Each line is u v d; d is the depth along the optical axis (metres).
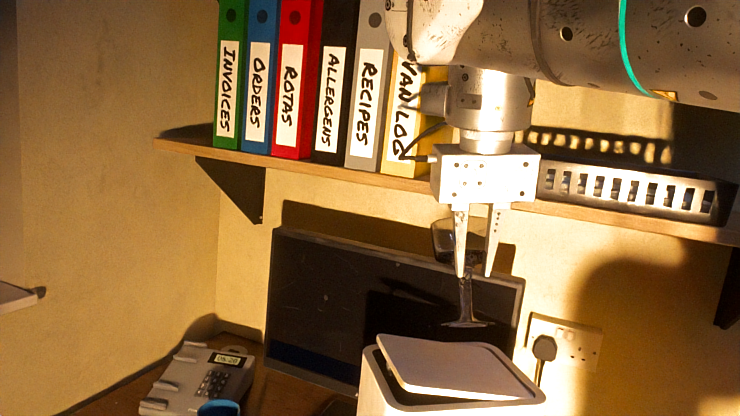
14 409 0.947
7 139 0.885
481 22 0.318
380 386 0.622
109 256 1.089
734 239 0.680
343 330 1.007
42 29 0.873
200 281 1.388
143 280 1.192
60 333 1.010
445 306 0.912
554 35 0.267
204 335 1.447
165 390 1.081
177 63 1.173
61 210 0.965
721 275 0.947
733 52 0.189
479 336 0.894
